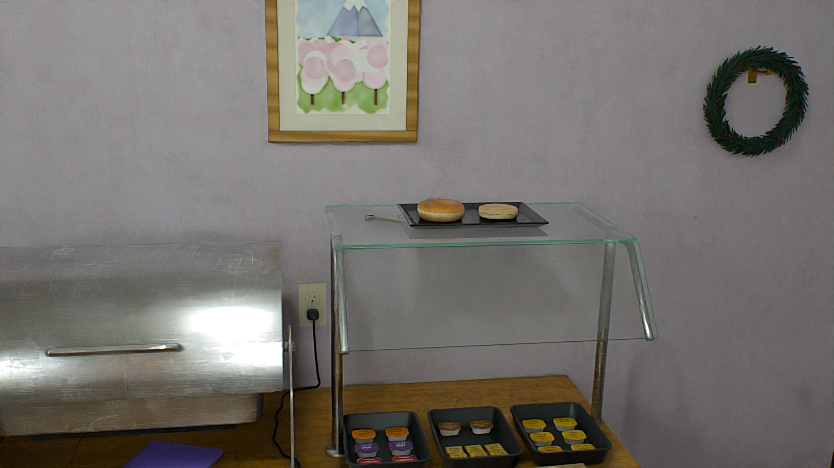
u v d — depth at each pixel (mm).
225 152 1949
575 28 2005
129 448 1801
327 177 2004
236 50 1894
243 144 1951
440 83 1988
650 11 2024
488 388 2132
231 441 1840
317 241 2041
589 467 1763
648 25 2032
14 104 1848
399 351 2153
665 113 2099
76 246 1653
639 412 2317
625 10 2013
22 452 1776
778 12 2076
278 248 1667
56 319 1481
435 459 1782
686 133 2122
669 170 2141
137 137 1909
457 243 1618
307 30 1893
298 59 1907
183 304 1525
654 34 2040
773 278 2274
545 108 2045
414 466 1695
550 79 2028
